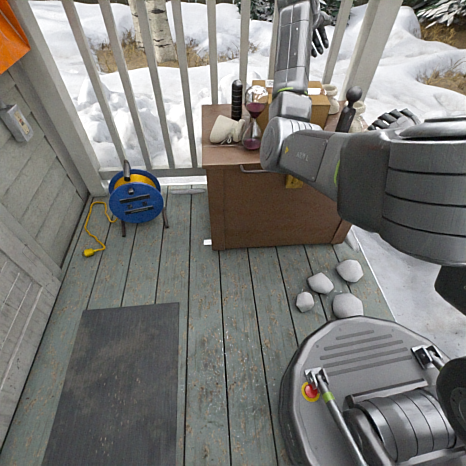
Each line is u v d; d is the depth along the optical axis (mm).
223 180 966
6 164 971
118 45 1022
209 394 923
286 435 761
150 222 1428
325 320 1090
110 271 1235
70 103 1201
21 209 1029
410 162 184
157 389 927
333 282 1202
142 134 1307
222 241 1229
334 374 729
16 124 972
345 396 698
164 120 1261
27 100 1093
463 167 161
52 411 891
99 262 1271
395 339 790
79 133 1269
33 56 1008
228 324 1079
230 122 935
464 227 171
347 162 257
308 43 496
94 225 1414
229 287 1184
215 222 1125
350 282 1202
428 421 567
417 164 180
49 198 1208
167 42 2768
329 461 615
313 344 781
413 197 187
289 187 982
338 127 891
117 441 837
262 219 1143
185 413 894
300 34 484
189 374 963
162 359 990
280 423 785
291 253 1302
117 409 890
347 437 571
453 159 163
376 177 223
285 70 493
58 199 1287
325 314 1111
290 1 501
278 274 1227
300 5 486
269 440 843
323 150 321
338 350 770
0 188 934
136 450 824
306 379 723
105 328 1061
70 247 1321
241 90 960
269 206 1085
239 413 888
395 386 680
